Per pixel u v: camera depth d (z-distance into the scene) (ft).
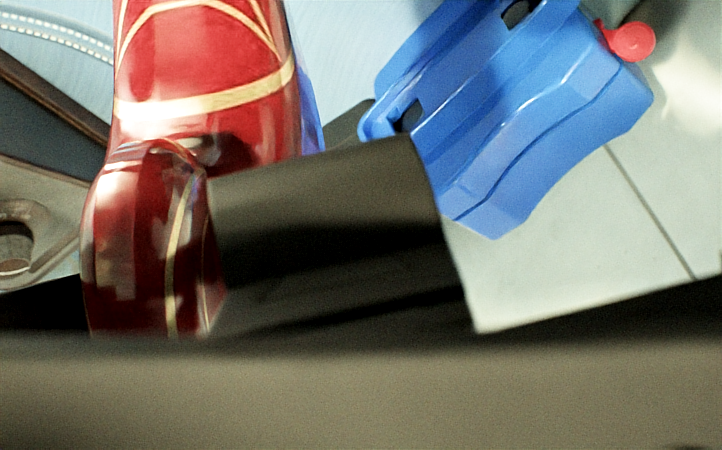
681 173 1.413
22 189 1.194
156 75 0.546
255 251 0.235
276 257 0.235
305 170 0.247
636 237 1.453
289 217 0.237
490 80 1.197
